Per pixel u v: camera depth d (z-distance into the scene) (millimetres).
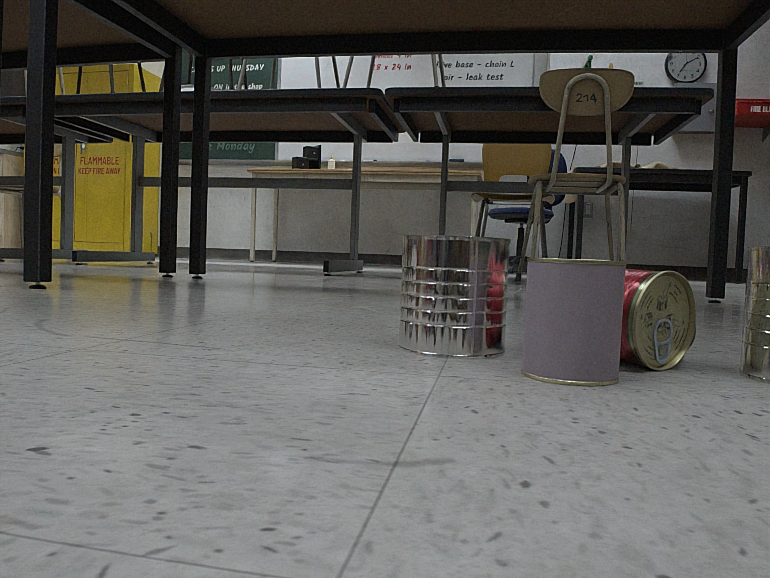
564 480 249
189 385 397
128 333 623
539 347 458
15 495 210
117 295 1096
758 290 486
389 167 5263
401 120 2555
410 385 425
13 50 1924
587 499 229
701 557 184
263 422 319
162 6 1551
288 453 271
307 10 1556
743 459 282
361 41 1711
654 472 261
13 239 5435
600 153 4666
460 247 540
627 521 210
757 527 206
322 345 595
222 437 290
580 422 342
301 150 5380
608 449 293
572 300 442
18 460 245
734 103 1540
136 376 417
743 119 4231
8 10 1586
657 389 440
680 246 4595
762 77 4430
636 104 2229
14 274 1676
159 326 688
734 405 395
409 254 567
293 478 241
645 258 4645
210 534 189
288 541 187
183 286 1430
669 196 4591
